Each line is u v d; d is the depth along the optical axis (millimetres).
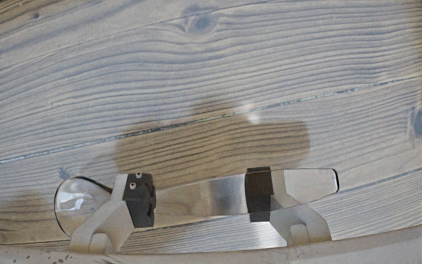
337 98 222
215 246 239
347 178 229
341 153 227
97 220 122
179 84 223
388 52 216
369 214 233
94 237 115
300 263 94
